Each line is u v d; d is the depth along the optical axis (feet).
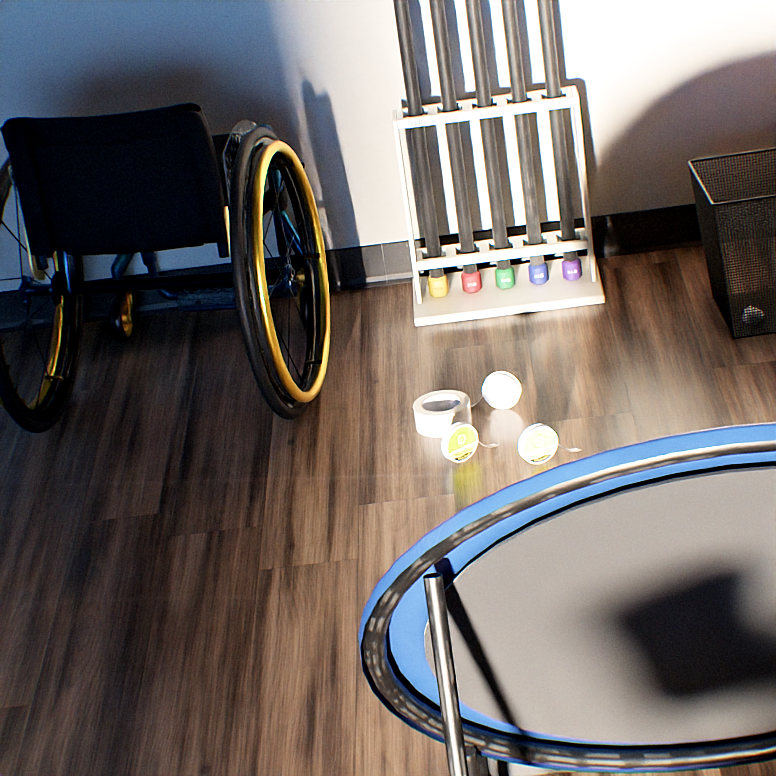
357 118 15.792
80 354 15.358
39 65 15.604
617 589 8.220
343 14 15.457
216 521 13.293
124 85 15.673
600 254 16.241
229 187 14.441
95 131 13.531
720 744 9.671
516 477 13.290
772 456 7.566
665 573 8.139
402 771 10.688
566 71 15.650
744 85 15.704
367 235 16.187
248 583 12.557
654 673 8.887
